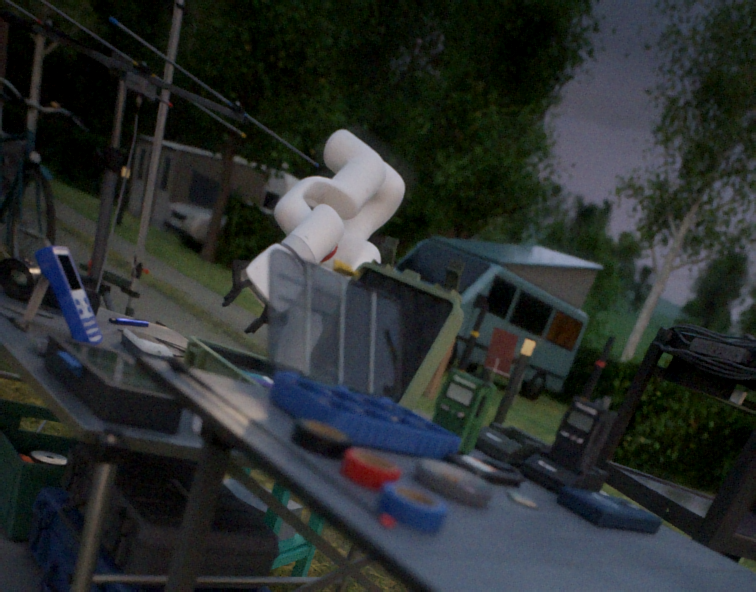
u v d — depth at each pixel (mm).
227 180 14228
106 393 899
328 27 12323
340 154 1647
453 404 957
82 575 930
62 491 1321
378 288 1303
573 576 613
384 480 624
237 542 1152
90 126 31711
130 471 1226
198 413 667
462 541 582
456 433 958
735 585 847
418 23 24043
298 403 760
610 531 870
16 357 1019
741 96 17202
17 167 5143
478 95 20562
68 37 2235
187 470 1343
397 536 528
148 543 1059
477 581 502
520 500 820
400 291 1261
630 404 2013
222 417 654
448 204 22719
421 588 461
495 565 555
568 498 897
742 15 17425
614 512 873
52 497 1282
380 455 769
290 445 656
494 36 20762
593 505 871
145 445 917
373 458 659
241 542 1157
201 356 1164
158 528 1061
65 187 18530
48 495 1286
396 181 1768
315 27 13132
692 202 17857
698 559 917
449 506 676
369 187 1646
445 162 21668
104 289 2448
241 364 1262
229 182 14277
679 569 812
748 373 1637
